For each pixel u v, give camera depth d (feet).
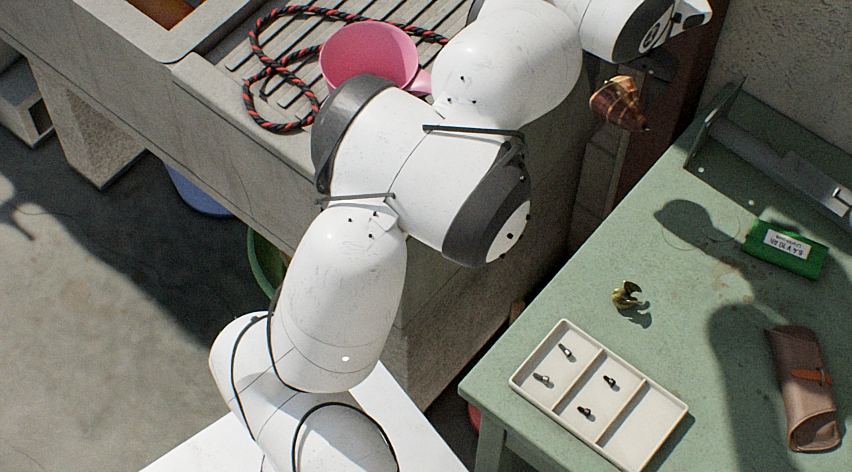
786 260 5.689
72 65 6.966
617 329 5.584
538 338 5.557
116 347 8.249
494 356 5.510
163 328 8.323
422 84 5.736
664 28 4.826
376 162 3.751
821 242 5.824
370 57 6.081
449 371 7.922
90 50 6.624
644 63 5.276
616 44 4.652
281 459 4.280
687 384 5.451
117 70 6.560
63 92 7.929
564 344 5.532
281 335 3.988
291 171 5.941
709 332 5.581
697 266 5.752
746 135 5.836
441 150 3.723
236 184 6.532
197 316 8.362
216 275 8.522
